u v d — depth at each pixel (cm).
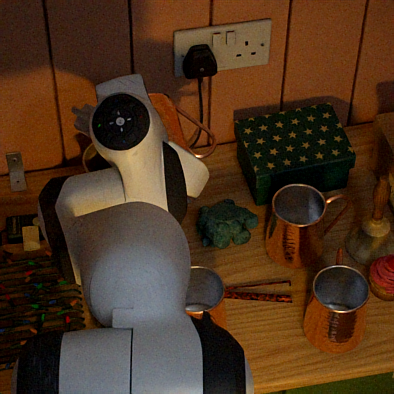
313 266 171.6
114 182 133.0
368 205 179.0
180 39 167.0
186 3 163.2
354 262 171.9
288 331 164.2
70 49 165.9
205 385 96.5
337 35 173.8
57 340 98.9
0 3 156.9
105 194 132.5
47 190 133.8
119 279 100.7
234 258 172.7
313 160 174.2
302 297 168.0
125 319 100.9
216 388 96.7
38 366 97.2
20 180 182.8
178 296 102.8
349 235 174.1
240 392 97.5
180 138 161.0
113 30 164.5
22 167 183.5
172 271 102.1
